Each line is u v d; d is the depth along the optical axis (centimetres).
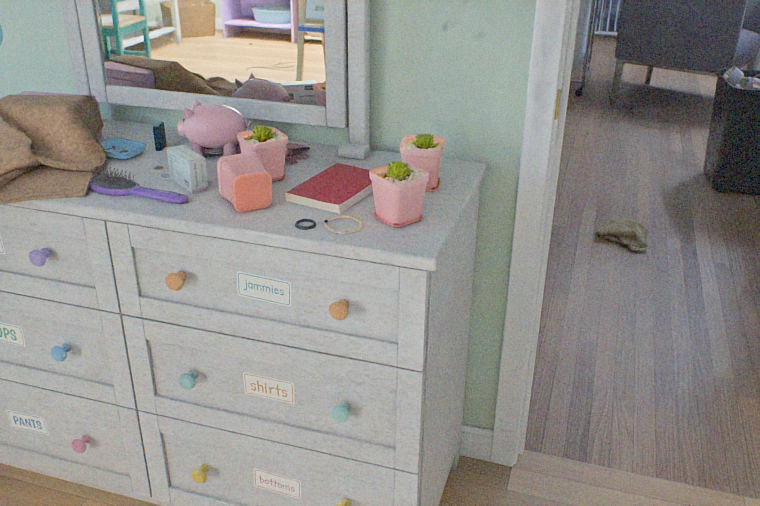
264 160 141.8
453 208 134.7
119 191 137.4
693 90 515.2
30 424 167.5
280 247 125.1
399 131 160.9
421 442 137.0
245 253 128.5
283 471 150.0
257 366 139.9
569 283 273.5
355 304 127.2
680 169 379.0
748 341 241.2
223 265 132.1
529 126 150.5
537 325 175.6
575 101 487.3
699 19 430.2
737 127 335.0
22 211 139.7
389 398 133.8
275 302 132.1
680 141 418.1
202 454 154.9
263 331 134.8
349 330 130.0
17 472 185.6
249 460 151.5
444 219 130.5
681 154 399.0
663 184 360.7
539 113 148.8
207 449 153.8
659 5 440.3
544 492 181.8
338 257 123.3
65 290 145.2
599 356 232.8
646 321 251.2
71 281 144.8
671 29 440.9
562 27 140.6
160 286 138.6
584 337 242.1
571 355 233.1
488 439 187.7
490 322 174.6
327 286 127.4
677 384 220.6
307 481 149.2
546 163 152.8
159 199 135.8
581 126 440.2
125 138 166.7
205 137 151.3
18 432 170.2
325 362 133.6
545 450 194.9
